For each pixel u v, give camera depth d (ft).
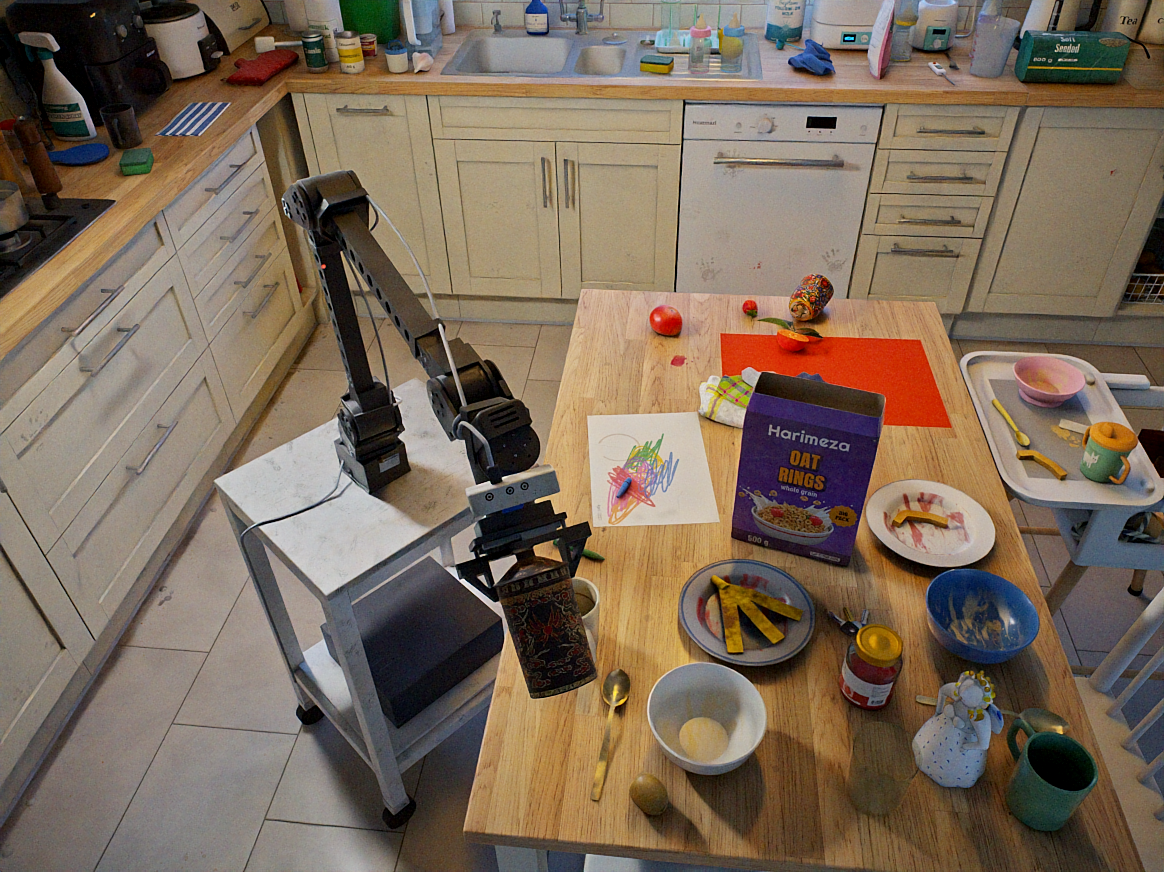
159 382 7.399
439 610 6.210
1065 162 8.969
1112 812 3.557
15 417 5.799
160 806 6.247
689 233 9.824
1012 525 4.789
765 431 4.233
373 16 9.788
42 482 6.117
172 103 8.606
